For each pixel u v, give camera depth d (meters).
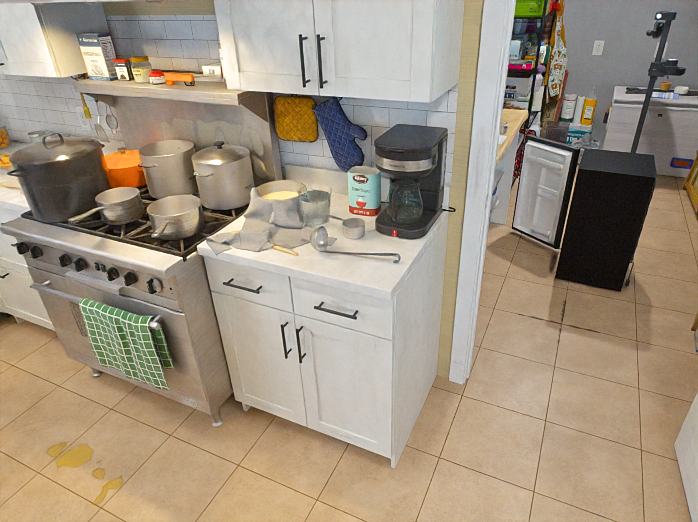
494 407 2.223
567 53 4.936
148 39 2.197
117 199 2.033
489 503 1.825
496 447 2.037
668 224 3.694
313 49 1.523
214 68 1.943
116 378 2.479
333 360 1.766
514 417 2.169
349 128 1.881
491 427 2.127
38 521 1.831
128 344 1.933
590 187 2.738
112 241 1.834
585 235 2.879
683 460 1.883
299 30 1.514
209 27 2.029
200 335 1.879
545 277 3.131
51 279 2.082
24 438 2.171
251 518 1.810
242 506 1.853
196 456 2.055
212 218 1.975
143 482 1.958
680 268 3.163
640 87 4.720
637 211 2.683
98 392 2.399
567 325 2.707
